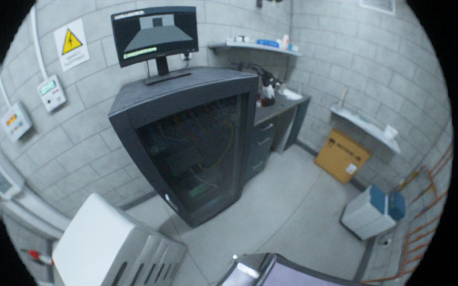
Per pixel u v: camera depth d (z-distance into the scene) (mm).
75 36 269
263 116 917
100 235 294
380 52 453
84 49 356
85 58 391
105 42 426
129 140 329
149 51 443
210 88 410
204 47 836
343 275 453
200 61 890
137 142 349
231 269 657
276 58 1351
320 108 1407
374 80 655
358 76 804
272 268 161
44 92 262
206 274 731
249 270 213
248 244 940
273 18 966
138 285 314
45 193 413
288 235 953
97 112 610
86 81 468
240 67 687
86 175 710
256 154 1172
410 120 383
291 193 1316
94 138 666
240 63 671
